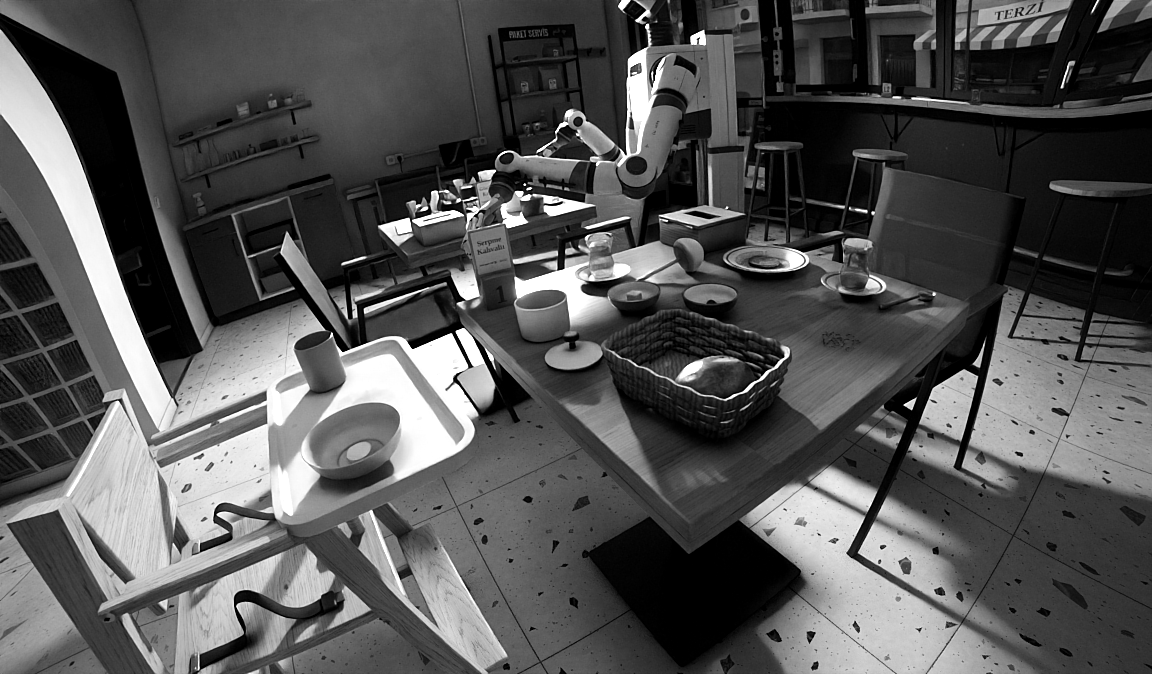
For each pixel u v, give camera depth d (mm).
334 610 526
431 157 4258
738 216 1003
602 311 799
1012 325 1727
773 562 1070
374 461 456
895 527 1086
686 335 623
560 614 1058
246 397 664
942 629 787
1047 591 773
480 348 1612
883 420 1477
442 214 1496
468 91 4196
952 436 1324
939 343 596
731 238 1017
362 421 544
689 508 398
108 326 1647
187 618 491
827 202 3125
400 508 1446
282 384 688
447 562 847
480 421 1834
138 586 347
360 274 4074
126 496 424
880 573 978
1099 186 1333
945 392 1531
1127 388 1276
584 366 628
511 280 858
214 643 460
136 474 474
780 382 498
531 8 4164
